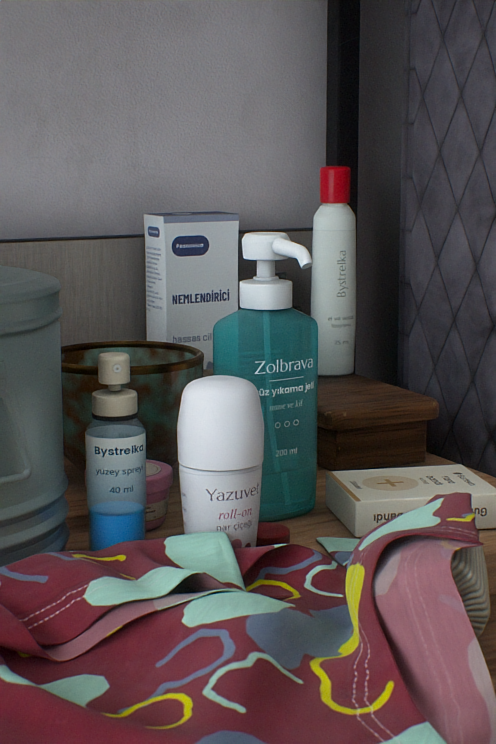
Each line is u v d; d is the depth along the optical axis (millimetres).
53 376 642
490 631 605
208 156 1012
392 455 904
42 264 932
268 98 1028
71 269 943
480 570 576
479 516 757
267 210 1044
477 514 756
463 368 978
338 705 520
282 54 1027
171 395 829
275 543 713
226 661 528
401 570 551
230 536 661
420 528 578
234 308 962
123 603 576
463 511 598
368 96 1070
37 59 937
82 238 943
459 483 778
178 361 902
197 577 599
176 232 930
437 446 1017
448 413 1000
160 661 550
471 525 582
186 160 1004
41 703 495
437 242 993
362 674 537
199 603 573
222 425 645
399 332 1062
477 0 926
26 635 553
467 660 518
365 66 1064
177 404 834
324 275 977
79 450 835
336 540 733
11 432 612
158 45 978
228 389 648
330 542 730
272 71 1026
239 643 539
